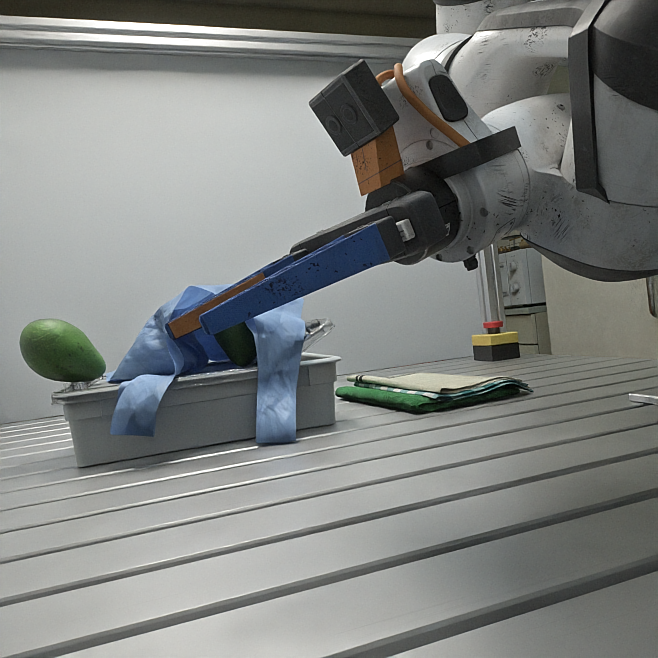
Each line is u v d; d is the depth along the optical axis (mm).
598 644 183
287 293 254
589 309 1807
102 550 315
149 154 1037
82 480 486
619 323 1694
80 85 1004
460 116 336
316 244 348
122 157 1022
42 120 983
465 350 1230
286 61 1123
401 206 270
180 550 302
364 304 1160
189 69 1064
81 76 1005
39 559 312
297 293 255
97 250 1005
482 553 258
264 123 1106
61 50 993
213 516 357
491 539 281
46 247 979
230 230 1079
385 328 1173
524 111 379
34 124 979
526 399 644
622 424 471
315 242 348
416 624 206
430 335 1205
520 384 674
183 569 277
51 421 913
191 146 1061
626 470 352
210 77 1076
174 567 281
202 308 309
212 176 1071
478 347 1115
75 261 993
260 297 250
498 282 1215
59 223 987
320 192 1137
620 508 293
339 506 345
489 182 333
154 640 215
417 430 537
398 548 274
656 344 1575
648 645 179
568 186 346
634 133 296
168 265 1042
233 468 469
